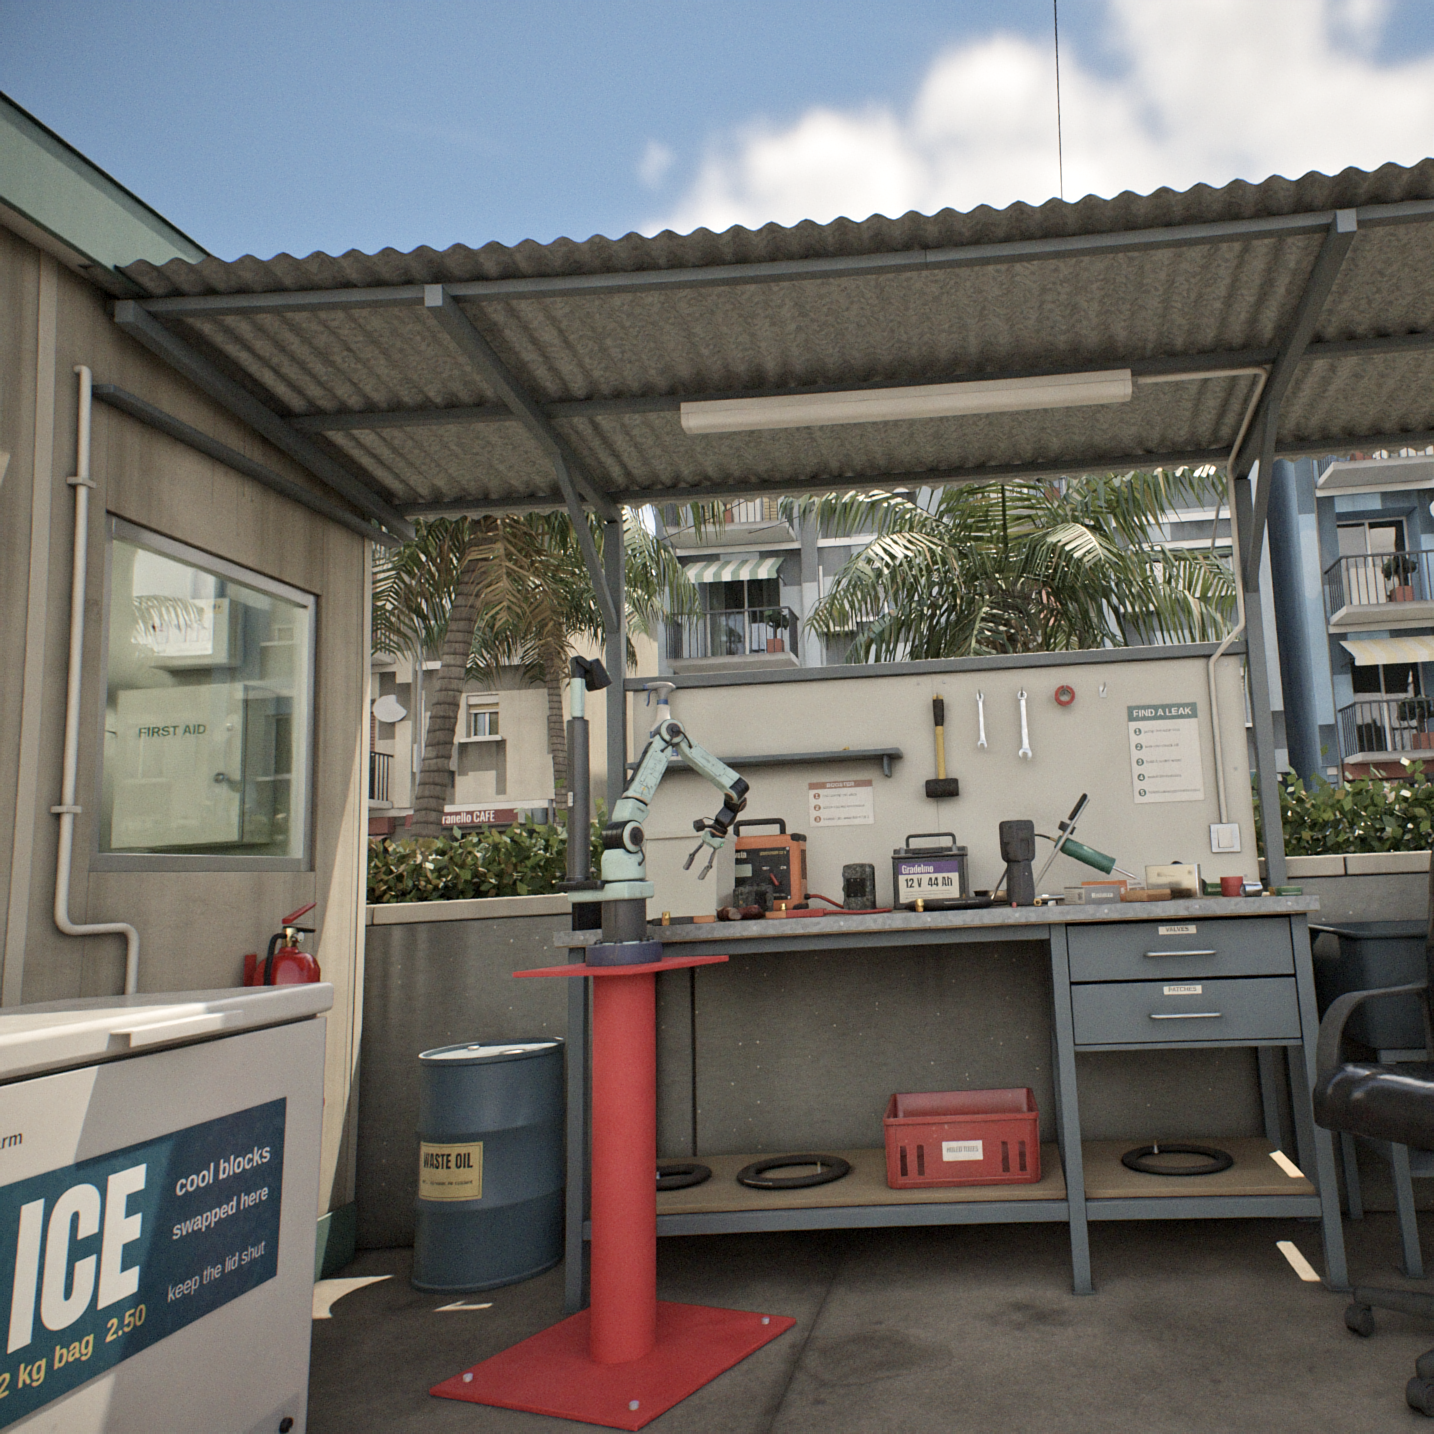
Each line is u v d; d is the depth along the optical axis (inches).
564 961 143.33
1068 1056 113.85
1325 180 98.36
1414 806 162.18
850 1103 138.77
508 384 116.95
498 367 114.87
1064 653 142.20
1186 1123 136.01
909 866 131.63
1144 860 139.21
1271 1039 113.29
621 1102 102.75
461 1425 91.78
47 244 100.92
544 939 143.86
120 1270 70.61
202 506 118.17
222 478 121.43
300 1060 87.86
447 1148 124.04
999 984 139.50
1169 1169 117.73
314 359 118.21
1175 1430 84.29
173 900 110.97
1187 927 114.99
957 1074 138.41
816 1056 139.77
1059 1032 114.21
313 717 134.86
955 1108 130.90
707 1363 98.42
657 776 111.49
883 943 116.65
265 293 106.98
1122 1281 113.78
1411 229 105.02
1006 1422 86.42
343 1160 135.65
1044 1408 88.32
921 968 140.36
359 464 138.38
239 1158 80.85
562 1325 109.23
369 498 141.41
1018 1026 138.70
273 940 118.30
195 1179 76.74
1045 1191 113.94
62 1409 66.65
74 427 103.28
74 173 100.51
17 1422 63.91
